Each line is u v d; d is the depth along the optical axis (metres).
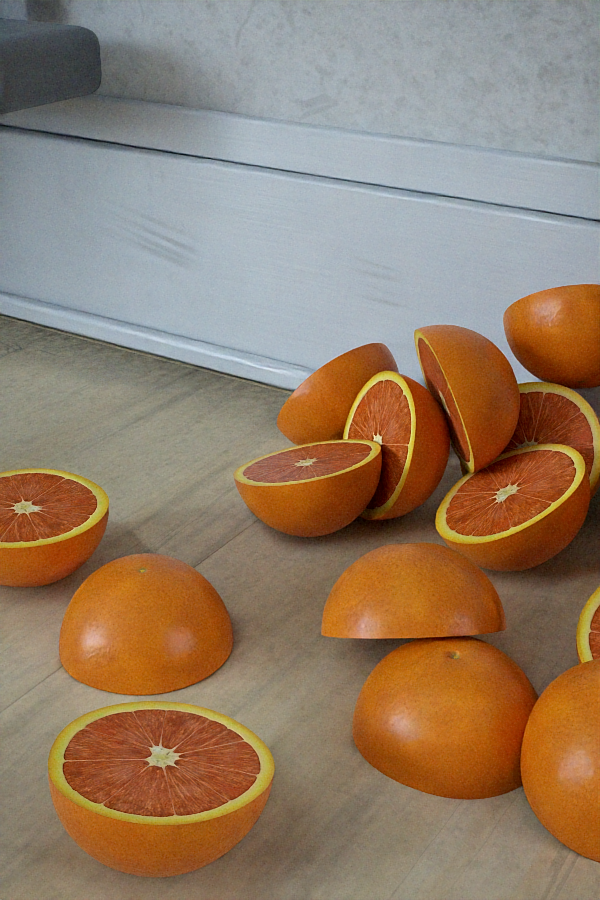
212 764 0.409
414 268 0.709
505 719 0.450
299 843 0.427
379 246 0.716
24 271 0.889
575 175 0.642
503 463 0.609
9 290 0.905
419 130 0.693
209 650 0.510
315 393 0.657
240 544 0.612
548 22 0.630
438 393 0.617
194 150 0.771
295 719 0.488
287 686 0.508
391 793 0.450
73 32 0.721
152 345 0.829
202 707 0.446
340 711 0.493
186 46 0.758
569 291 0.595
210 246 0.785
